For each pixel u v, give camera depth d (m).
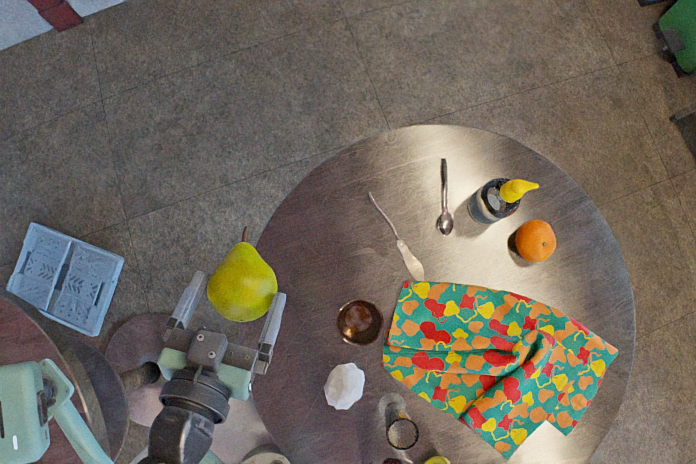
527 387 0.648
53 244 1.647
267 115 1.791
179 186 1.739
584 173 1.758
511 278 0.692
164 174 1.747
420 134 0.732
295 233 0.703
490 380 0.662
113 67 1.831
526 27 1.873
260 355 0.356
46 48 1.850
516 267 0.695
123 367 1.584
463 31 1.865
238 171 1.750
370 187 0.716
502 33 1.866
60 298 1.611
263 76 1.821
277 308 0.387
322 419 0.654
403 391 0.662
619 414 1.589
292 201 0.712
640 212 1.732
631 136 1.789
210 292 0.392
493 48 1.852
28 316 0.678
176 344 0.337
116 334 1.615
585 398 0.657
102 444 0.661
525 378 0.634
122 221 1.714
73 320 1.602
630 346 0.673
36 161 1.756
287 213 0.708
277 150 1.765
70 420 0.466
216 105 1.798
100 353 1.024
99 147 1.767
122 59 1.837
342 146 1.769
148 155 1.761
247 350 0.345
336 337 0.676
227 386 0.327
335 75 1.822
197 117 1.789
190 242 1.701
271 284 0.403
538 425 0.647
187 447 0.284
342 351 0.673
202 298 1.665
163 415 0.297
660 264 1.694
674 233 1.717
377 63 1.833
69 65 1.834
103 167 1.752
